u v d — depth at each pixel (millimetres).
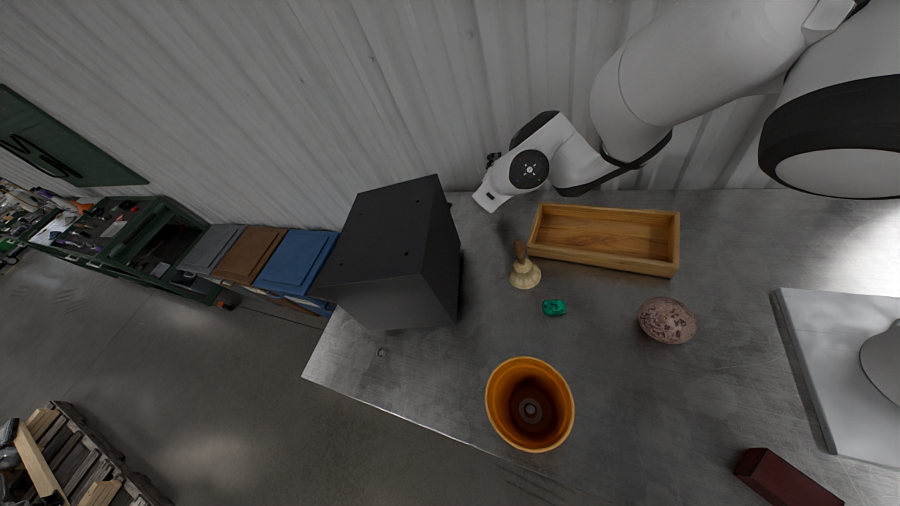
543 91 656
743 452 444
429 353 700
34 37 1049
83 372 2596
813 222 589
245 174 1411
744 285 567
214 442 1759
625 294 630
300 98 896
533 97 673
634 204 746
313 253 1485
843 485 397
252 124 1086
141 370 2354
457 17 591
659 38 257
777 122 211
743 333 526
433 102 764
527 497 1155
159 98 1107
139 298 3003
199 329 2406
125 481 1675
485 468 1252
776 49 209
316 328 2007
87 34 937
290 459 1550
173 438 1874
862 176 184
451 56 652
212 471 1657
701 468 449
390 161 1019
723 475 438
